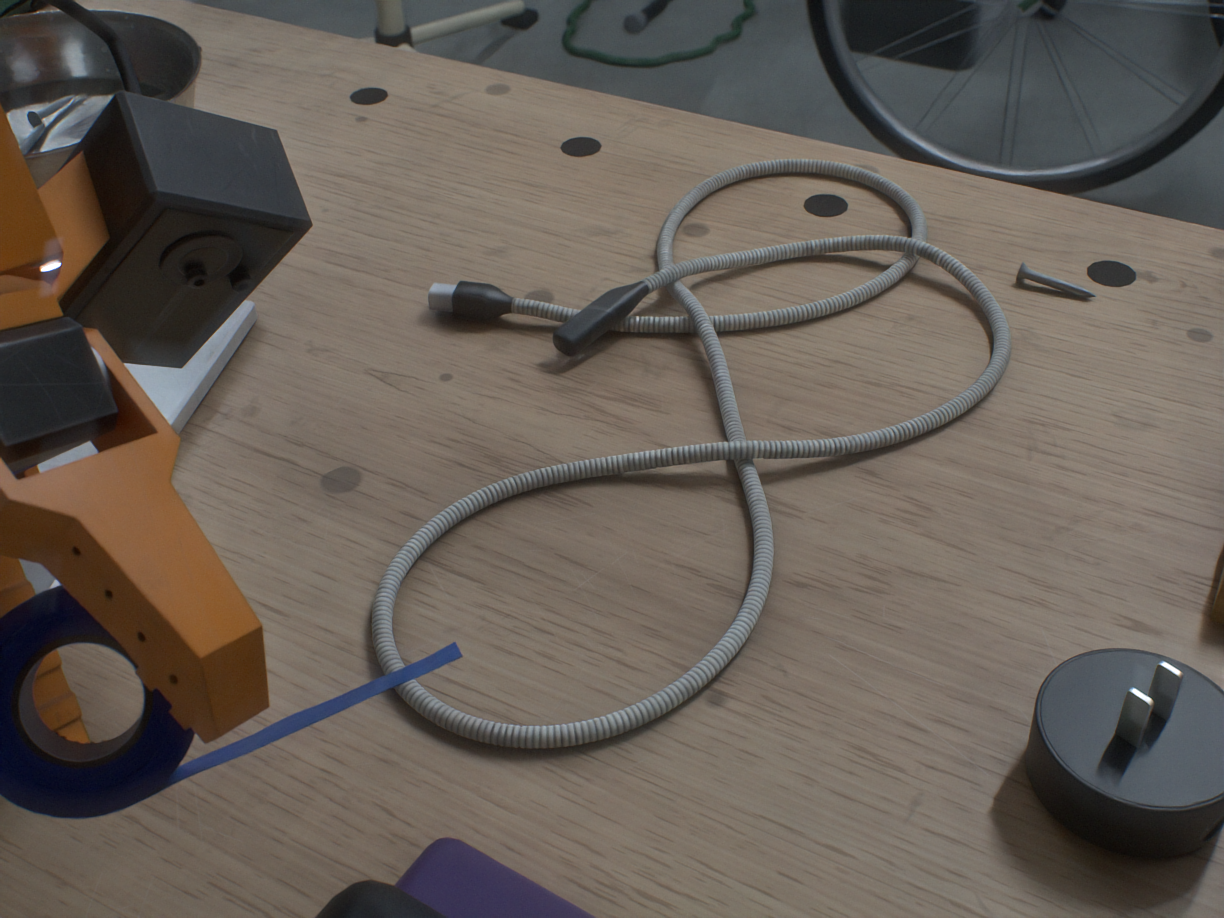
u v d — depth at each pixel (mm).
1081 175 2286
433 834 365
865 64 2766
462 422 495
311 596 432
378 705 398
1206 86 2123
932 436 481
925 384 504
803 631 415
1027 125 2554
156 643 268
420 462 479
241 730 393
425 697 392
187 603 271
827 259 568
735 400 492
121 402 294
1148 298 540
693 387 506
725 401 490
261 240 348
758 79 2730
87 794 282
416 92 695
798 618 419
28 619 279
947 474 466
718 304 546
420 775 379
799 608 422
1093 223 583
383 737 390
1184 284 547
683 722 391
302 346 533
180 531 280
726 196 609
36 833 369
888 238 558
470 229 594
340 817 370
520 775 378
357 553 446
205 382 507
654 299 550
